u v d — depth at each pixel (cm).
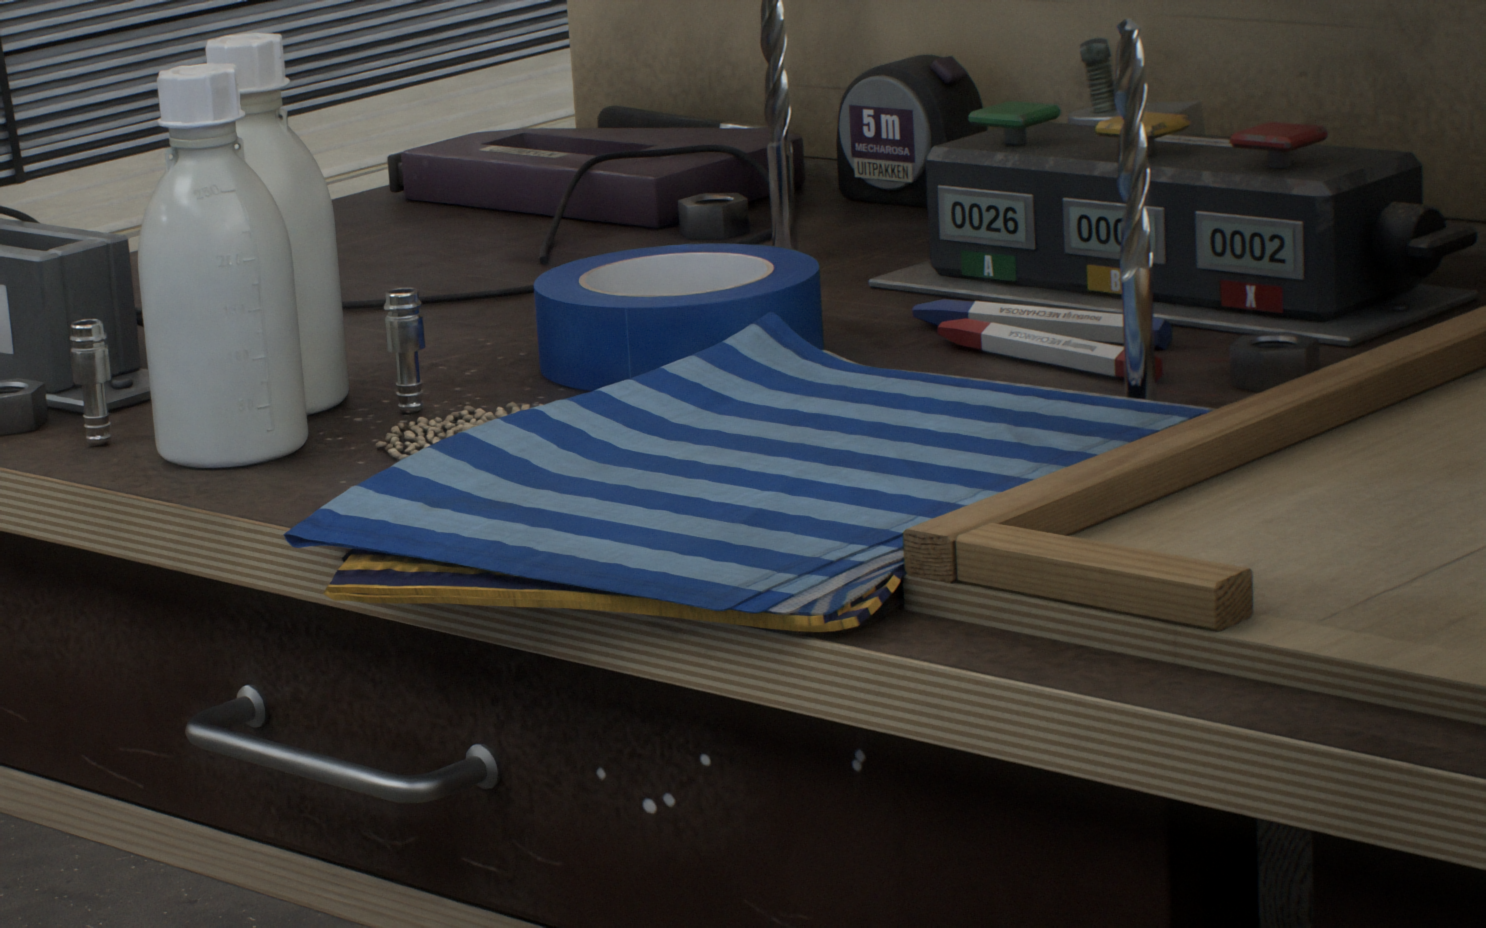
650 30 213.3
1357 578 125.3
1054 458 141.9
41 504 157.1
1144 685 120.7
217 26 636.3
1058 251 170.1
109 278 168.5
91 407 159.9
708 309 159.8
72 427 164.0
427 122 545.5
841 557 132.2
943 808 129.4
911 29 200.1
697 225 189.4
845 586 129.6
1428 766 111.8
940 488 139.3
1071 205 168.8
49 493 156.5
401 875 150.7
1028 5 194.3
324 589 145.5
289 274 155.0
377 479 145.3
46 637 163.8
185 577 156.0
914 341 166.0
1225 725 116.6
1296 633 120.5
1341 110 182.7
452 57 670.7
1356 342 158.8
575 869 143.3
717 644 131.2
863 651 126.5
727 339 158.8
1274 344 154.8
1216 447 137.5
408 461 146.4
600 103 217.4
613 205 194.2
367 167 521.6
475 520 140.4
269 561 147.4
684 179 193.2
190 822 159.9
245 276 153.1
